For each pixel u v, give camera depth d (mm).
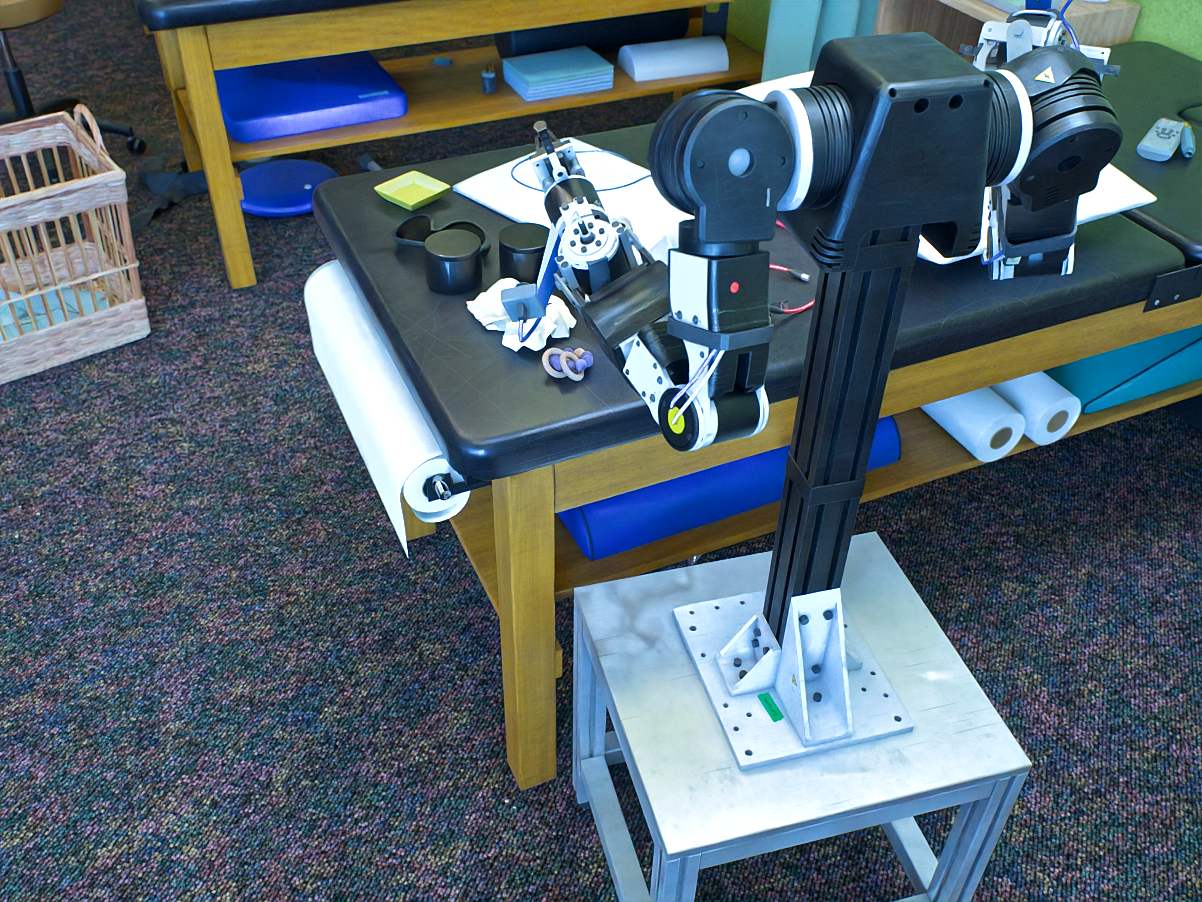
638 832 1732
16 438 2451
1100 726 1905
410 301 1503
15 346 2579
